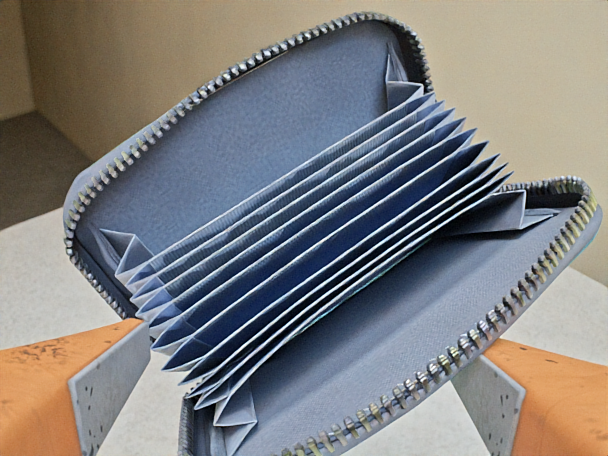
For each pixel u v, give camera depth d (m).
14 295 0.579
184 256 0.116
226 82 0.122
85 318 0.556
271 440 0.096
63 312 0.561
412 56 0.143
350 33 0.132
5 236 0.697
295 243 0.119
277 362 0.140
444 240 0.153
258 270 0.117
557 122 0.702
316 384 0.110
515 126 0.764
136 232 0.128
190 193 0.131
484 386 0.080
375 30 0.135
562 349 0.534
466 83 0.805
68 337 0.085
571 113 0.678
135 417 0.441
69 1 2.174
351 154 0.126
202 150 0.127
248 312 0.125
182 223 0.134
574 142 0.691
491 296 0.098
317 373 0.116
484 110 0.799
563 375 0.069
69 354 0.075
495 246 0.122
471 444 0.426
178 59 1.516
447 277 0.123
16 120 3.347
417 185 0.126
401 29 0.136
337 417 0.090
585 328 0.565
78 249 0.122
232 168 0.134
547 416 0.058
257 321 0.115
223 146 0.129
